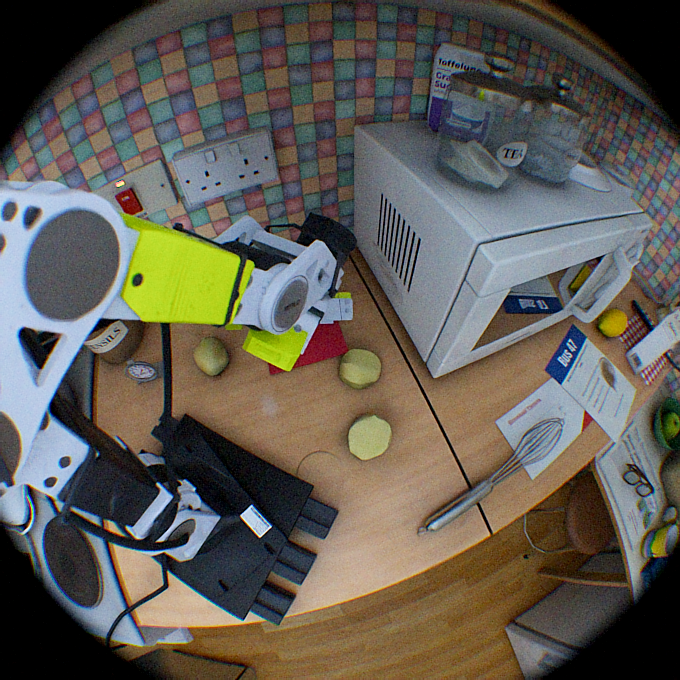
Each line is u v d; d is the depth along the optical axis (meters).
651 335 0.387
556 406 0.422
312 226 0.266
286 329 0.220
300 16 0.239
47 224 0.052
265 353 0.246
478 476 0.376
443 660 0.714
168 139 0.324
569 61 0.335
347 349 0.481
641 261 0.594
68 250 0.063
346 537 0.340
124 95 0.234
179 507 0.183
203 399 0.440
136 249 0.094
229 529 0.274
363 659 0.749
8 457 0.051
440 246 0.307
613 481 0.460
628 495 0.433
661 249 0.506
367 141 0.372
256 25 0.233
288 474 0.342
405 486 0.374
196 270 0.127
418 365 0.469
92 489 0.106
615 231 0.278
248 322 0.191
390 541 0.336
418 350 0.461
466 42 0.314
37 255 0.053
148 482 0.157
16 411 0.057
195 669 0.524
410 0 0.169
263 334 0.242
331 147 0.440
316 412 0.431
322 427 0.420
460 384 0.450
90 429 0.135
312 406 0.436
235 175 0.394
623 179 0.448
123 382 0.452
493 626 0.785
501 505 0.351
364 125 0.388
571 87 0.203
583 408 0.416
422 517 0.351
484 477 0.374
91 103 0.213
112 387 0.446
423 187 0.295
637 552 0.347
